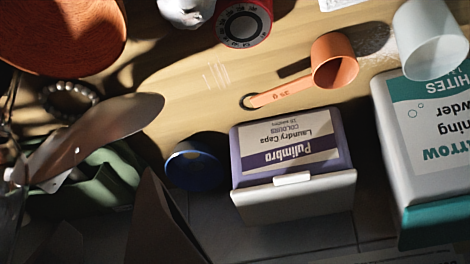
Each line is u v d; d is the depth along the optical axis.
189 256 0.076
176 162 0.597
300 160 0.494
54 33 0.361
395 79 0.466
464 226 0.442
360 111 0.542
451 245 0.534
